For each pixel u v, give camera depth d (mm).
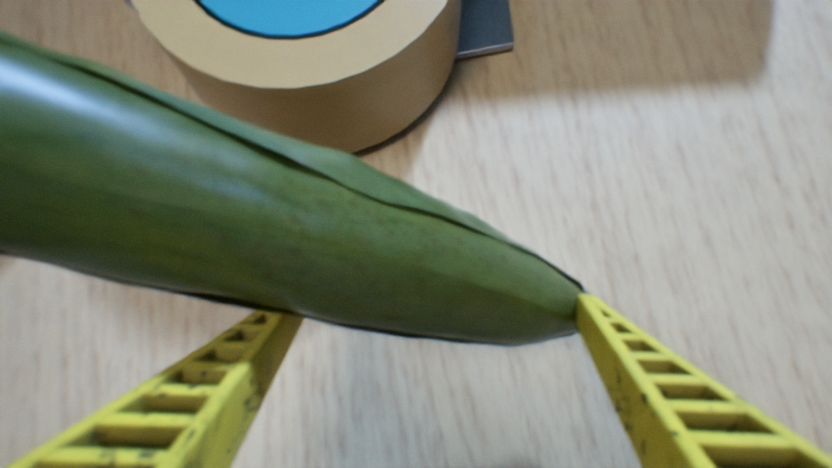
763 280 204
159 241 92
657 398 96
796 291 202
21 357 203
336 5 176
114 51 239
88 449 81
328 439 192
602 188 216
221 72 170
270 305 112
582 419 192
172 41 174
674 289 204
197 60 172
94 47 240
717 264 206
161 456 80
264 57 171
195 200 93
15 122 80
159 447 88
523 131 223
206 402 93
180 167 92
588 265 207
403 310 116
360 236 108
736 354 197
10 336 205
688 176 216
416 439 191
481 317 126
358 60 170
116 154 87
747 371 195
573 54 233
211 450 89
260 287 104
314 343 202
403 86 190
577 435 190
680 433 86
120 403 93
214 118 101
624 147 220
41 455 80
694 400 102
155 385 99
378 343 201
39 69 85
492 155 221
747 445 84
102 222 88
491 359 198
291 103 177
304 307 111
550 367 197
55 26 244
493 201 215
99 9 246
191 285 102
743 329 199
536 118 225
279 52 172
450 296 119
